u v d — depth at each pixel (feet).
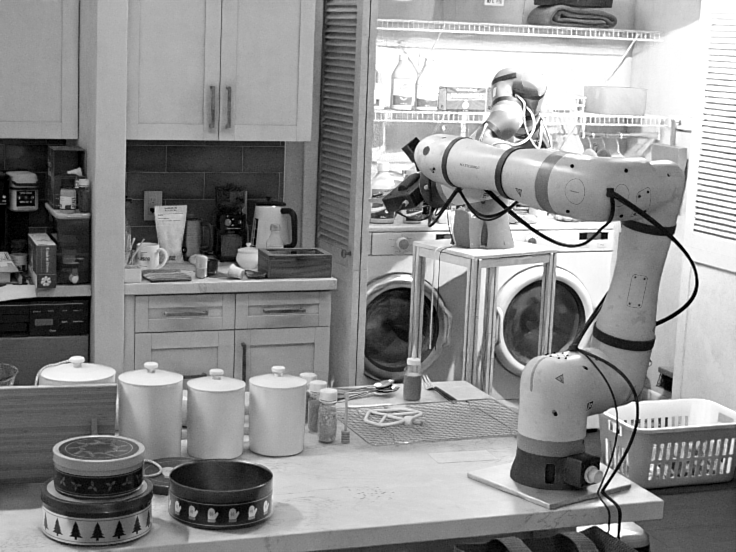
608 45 23.149
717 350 20.156
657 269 9.096
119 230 15.276
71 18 15.928
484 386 20.134
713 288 20.197
